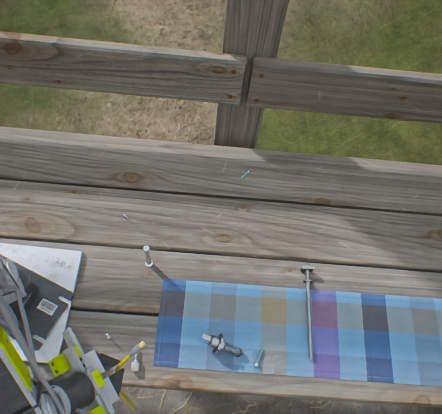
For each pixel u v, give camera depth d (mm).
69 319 984
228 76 1031
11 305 903
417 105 1080
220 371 962
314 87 1047
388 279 1074
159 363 959
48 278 1007
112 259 1047
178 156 1174
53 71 1047
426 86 1025
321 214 1133
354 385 969
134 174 1143
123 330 983
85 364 834
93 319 988
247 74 1061
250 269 1060
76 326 979
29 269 1002
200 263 1058
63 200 1100
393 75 1010
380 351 1001
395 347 1007
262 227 1107
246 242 1088
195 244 1076
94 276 1028
